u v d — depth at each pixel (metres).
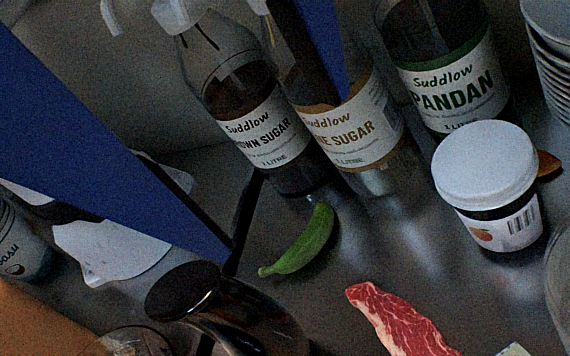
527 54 0.548
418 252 0.504
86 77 0.734
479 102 0.469
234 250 0.644
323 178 0.621
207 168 0.741
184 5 0.354
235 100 0.560
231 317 0.422
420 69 0.448
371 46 0.585
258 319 0.433
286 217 0.613
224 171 0.719
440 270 0.482
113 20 0.401
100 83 0.737
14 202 0.962
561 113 0.423
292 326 0.460
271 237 0.607
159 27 0.632
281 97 0.548
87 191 0.091
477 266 0.467
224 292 0.416
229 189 0.692
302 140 0.580
